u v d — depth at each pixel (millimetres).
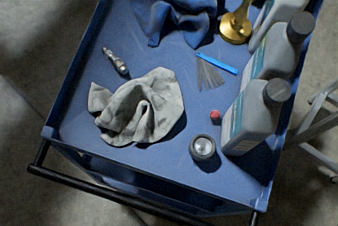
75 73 651
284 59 488
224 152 626
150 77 632
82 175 1475
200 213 1170
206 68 669
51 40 1585
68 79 629
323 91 1462
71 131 629
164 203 1276
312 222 1506
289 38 468
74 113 636
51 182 1460
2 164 1460
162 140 638
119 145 624
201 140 605
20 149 1478
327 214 1518
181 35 682
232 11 701
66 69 1562
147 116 604
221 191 627
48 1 1622
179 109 621
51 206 1441
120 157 626
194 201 963
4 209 1425
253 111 467
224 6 696
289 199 1519
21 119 1503
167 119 614
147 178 966
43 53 1570
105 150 627
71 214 1441
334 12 1715
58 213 1438
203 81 666
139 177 965
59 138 625
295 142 1428
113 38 671
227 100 662
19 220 1421
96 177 1126
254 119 468
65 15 1614
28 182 1454
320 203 1525
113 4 685
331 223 1511
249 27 682
